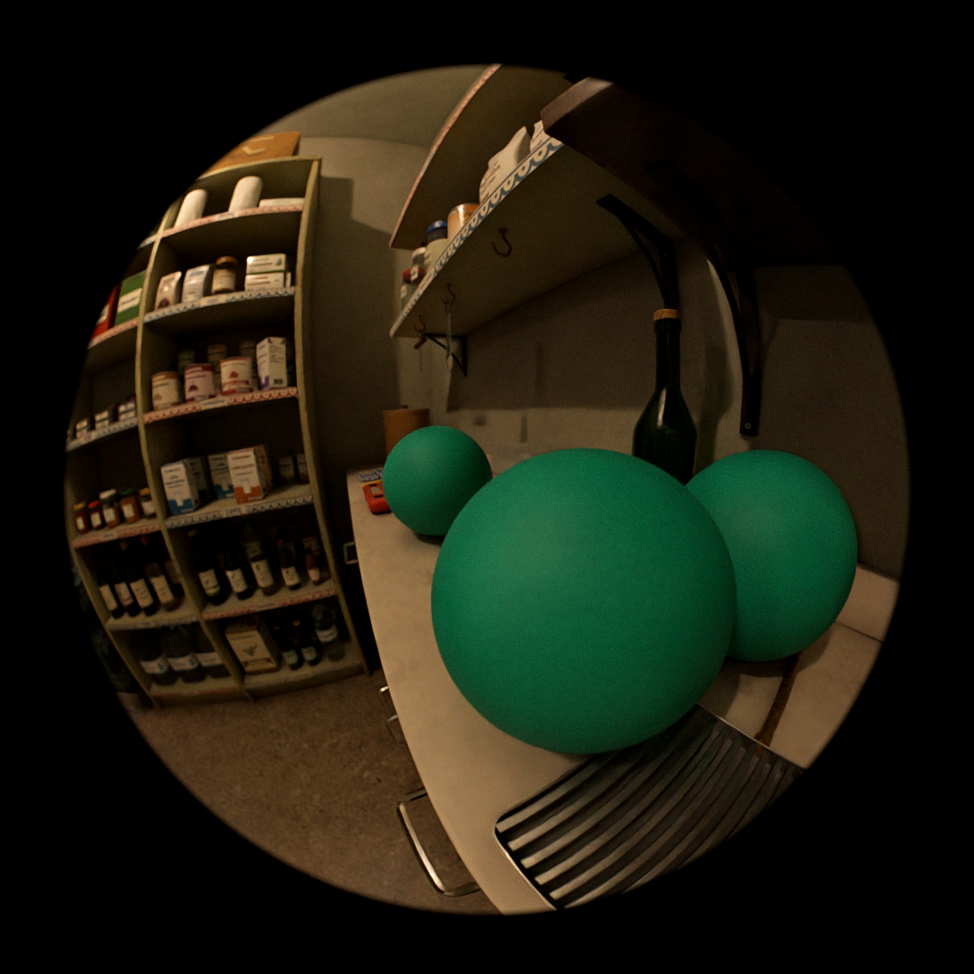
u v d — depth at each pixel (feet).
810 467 0.415
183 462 1.974
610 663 0.251
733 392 0.887
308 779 1.848
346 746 2.370
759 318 0.705
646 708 0.246
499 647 0.301
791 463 0.439
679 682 0.246
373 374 3.638
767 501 0.426
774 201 0.266
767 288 0.630
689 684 0.250
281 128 1.371
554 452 0.474
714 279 0.806
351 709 2.889
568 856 0.223
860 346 0.374
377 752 2.364
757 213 0.353
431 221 1.976
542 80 0.493
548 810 0.316
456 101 1.794
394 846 1.334
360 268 3.128
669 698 0.246
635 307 1.184
